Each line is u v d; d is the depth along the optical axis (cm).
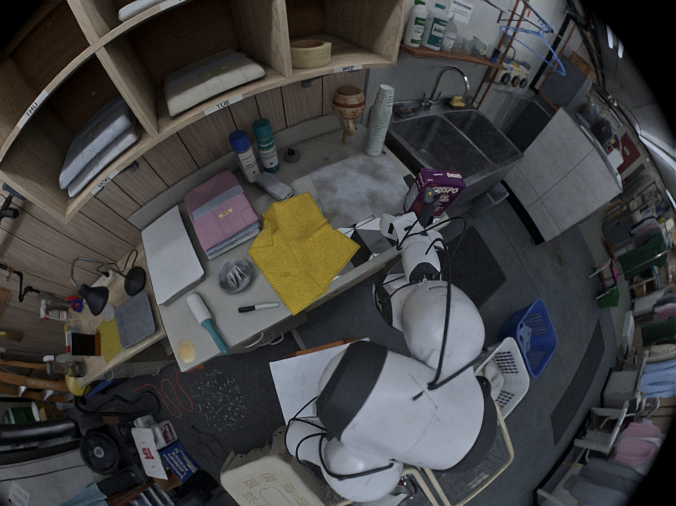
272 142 72.0
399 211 77.1
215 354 67.6
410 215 51.0
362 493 16.6
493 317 151.0
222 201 70.8
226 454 129.2
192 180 78.3
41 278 53.9
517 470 103.1
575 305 145.7
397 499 78.1
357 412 16.9
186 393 142.8
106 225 67.8
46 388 73.6
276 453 99.8
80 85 20.2
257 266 75.2
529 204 155.7
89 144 23.9
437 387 16.5
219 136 69.7
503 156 104.5
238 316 70.9
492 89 96.3
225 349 65.9
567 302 147.8
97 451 71.1
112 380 109.9
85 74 18.7
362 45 39.3
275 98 66.1
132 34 18.8
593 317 137.6
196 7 21.8
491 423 14.6
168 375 146.5
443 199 66.4
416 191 66.0
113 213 66.2
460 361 19.3
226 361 149.9
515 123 161.2
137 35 20.0
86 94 24.0
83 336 65.3
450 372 19.0
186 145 64.7
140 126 32.8
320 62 34.1
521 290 155.6
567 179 97.9
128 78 19.0
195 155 71.0
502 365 131.2
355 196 80.8
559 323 142.8
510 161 87.5
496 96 105.8
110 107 27.9
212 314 71.3
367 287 161.9
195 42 32.3
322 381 20.8
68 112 23.4
